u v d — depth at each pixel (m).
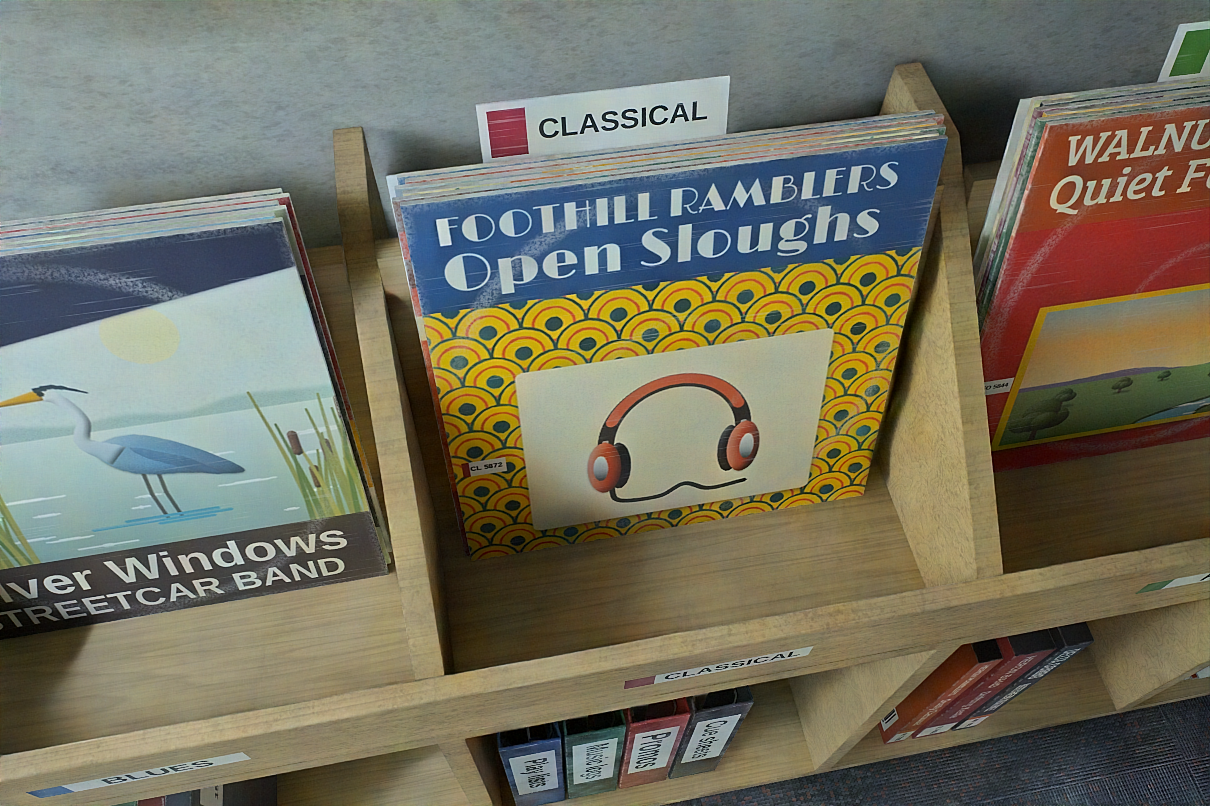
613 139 0.547
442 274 0.558
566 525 0.733
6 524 0.626
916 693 1.015
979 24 0.669
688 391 0.660
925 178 0.576
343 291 0.585
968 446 0.644
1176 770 1.212
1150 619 1.072
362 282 0.585
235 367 0.576
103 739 0.586
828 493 0.767
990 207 0.632
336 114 0.631
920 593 0.646
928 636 0.695
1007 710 1.158
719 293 0.607
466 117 0.653
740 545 0.753
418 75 0.618
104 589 0.685
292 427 0.616
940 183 0.616
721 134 0.558
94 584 0.680
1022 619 0.705
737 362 0.650
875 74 0.690
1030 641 0.875
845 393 0.691
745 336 0.636
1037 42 0.693
